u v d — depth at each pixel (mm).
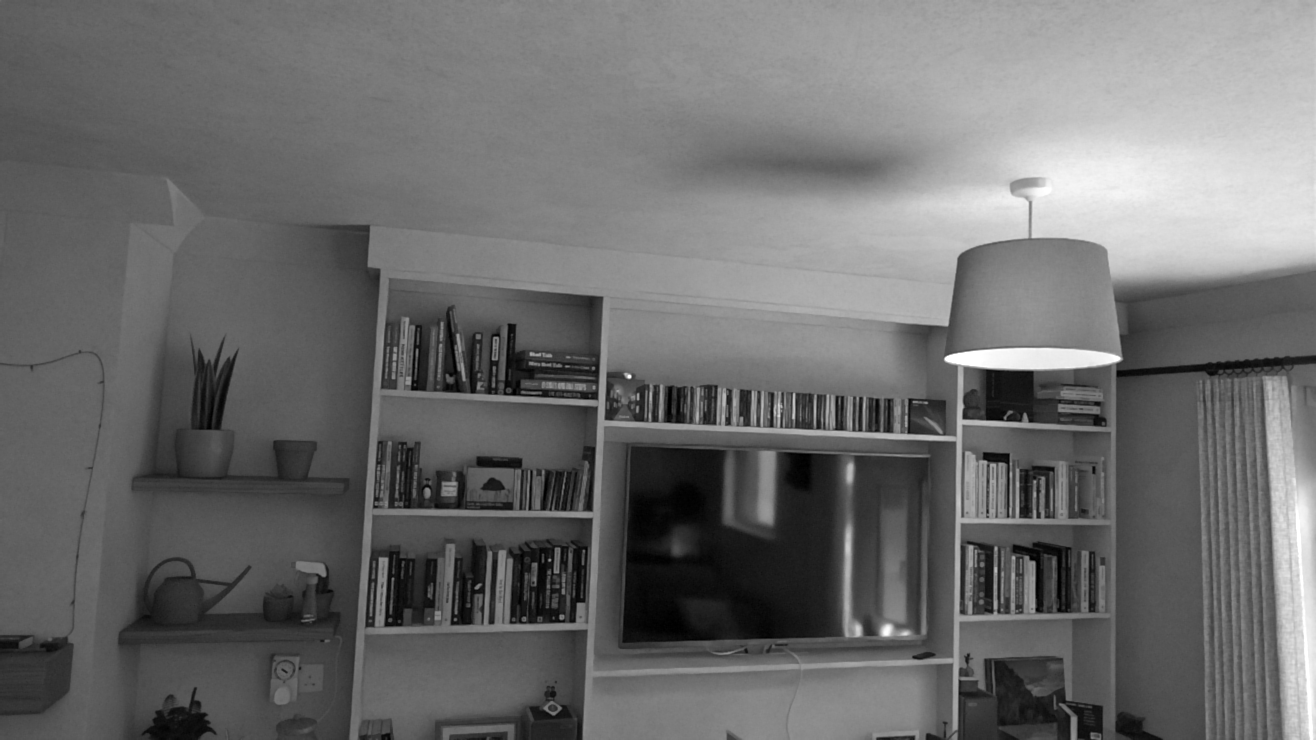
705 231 2411
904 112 1489
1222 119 1461
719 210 2182
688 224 2340
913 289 2989
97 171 2053
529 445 2798
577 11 1179
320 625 2421
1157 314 3201
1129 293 3074
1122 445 3374
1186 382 3110
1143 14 1124
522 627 2570
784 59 1301
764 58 1300
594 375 2693
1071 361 1920
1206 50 1216
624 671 2648
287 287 2624
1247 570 2721
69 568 2074
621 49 1290
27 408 2069
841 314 2928
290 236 2575
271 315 2606
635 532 2765
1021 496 3107
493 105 1536
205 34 1298
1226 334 2967
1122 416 3382
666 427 2732
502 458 2601
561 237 2561
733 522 2861
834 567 2953
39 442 2072
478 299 2781
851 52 1268
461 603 2709
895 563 3020
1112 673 3149
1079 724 2958
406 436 2693
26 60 1423
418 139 1735
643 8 1163
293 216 2438
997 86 1366
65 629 2064
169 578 2410
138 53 1377
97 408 2110
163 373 2511
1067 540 3360
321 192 2169
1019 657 3256
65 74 1476
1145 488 3255
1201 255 2450
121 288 2141
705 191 2018
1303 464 2730
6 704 1883
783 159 1765
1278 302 2766
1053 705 3232
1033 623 3293
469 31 1252
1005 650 3252
